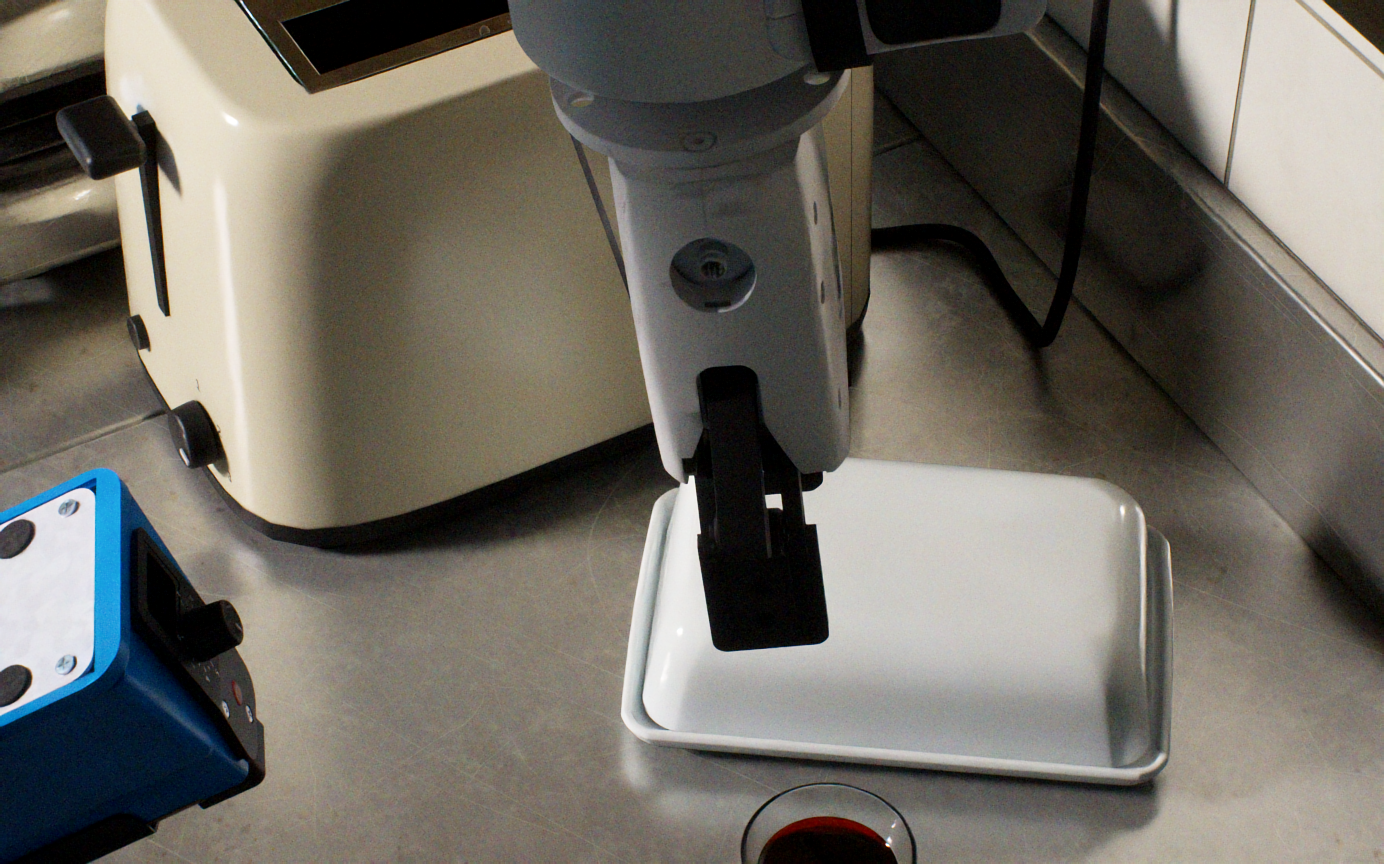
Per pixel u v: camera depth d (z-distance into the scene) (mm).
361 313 1141
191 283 1163
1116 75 1256
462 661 1182
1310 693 1174
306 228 1112
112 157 1127
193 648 919
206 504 1236
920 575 1133
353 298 1135
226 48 1123
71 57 1242
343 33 1150
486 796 1138
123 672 882
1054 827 1130
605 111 817
